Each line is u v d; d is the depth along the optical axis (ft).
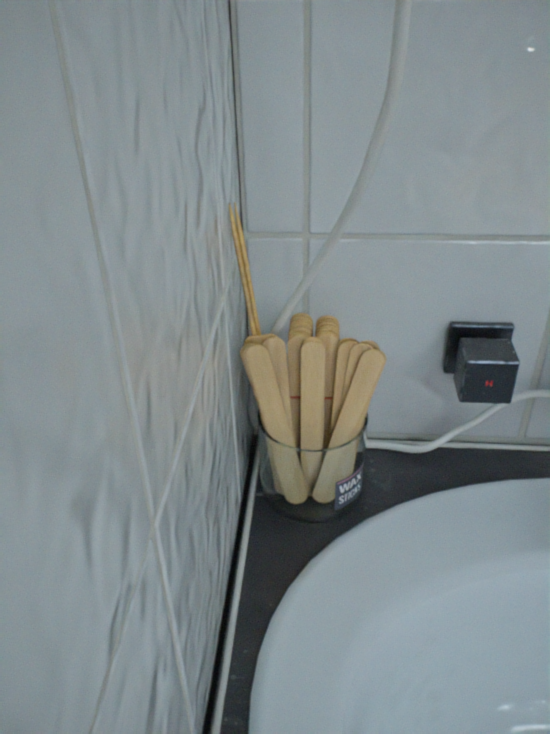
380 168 1.591
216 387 1.385
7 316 0.481
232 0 1.414
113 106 0.697
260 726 1.317
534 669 1.756
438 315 1.809
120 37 0.713
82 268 0.623
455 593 1.590
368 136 1.550
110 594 0.731
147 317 0.849
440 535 1.701
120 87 0.718
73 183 0.595
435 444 1.971
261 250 1.740
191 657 1.200
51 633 0.575
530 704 1.760
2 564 0.484
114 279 0.716
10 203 0.481
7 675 0.496
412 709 1.645
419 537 1.697
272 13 1.419
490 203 1.619
